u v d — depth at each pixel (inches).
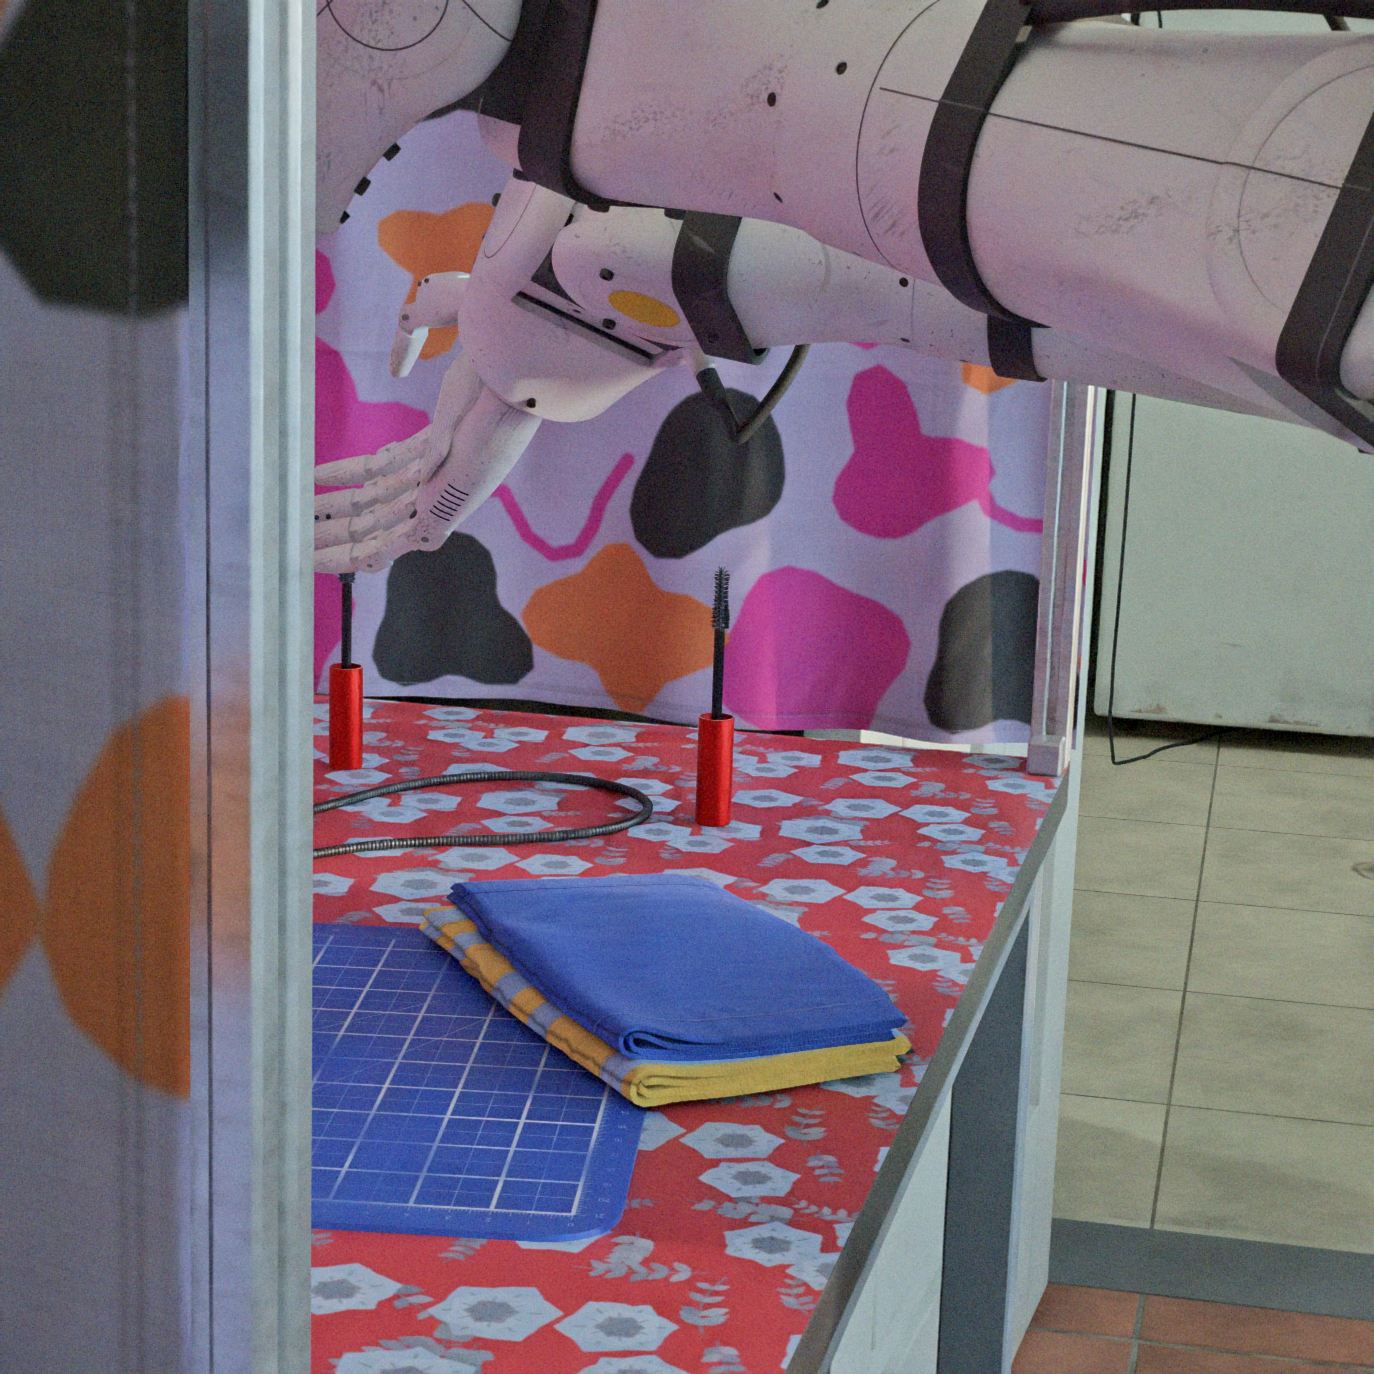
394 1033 40.36
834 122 29.80
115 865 13.49
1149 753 181.00
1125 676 184.04
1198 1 26.68
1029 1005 58.23
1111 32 28.15
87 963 13.72
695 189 32.27
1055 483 56.49
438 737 58.54
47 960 13.88
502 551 61.61
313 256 14.12
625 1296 32.21
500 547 61.59
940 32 29.27
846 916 47.05
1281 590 180.74
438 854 49.90
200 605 14.06
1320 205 25.40
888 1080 39.43
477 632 61.96
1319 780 176.48
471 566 61.64
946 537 58.56
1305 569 180.14
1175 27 174.96
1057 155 27.66
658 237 42.11
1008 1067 58.12
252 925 14.17
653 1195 35.13
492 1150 36.14
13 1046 14.11
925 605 59.02
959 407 57.97
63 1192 14.10
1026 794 55.50
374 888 47.73
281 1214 15.02
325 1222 33.74
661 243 42.09
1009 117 28.18
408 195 60.12
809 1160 36.43
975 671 59.20
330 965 43.28
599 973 40.65
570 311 46.31
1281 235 25.57
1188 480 180.55
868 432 59.06
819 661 60.12
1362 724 181.41
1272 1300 100.27
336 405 60.87
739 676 60.00
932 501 58.51
